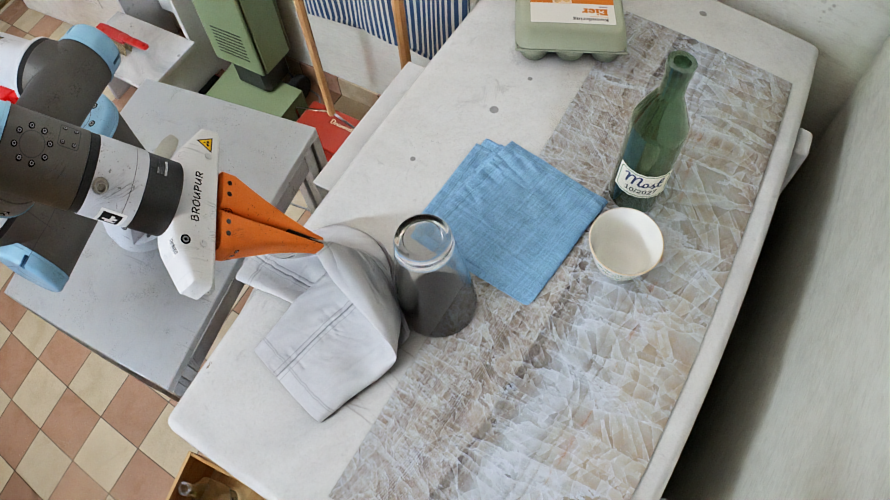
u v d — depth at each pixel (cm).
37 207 58.2
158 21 201.2
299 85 189.7
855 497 40.6
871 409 45.4
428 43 145.6
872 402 45.8
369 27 150.1
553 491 62.7
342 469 64.7
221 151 85.5
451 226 76.8
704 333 69.7
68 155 39.9
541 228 76.0
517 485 63.2
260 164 84.2
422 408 67.3
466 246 75.4
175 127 88.0
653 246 70.0
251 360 70.5
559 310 71.7
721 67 87.4
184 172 48.7
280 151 85.0
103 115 63.3
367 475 64.2
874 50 89.6
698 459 94.1
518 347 69.9
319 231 75.4
